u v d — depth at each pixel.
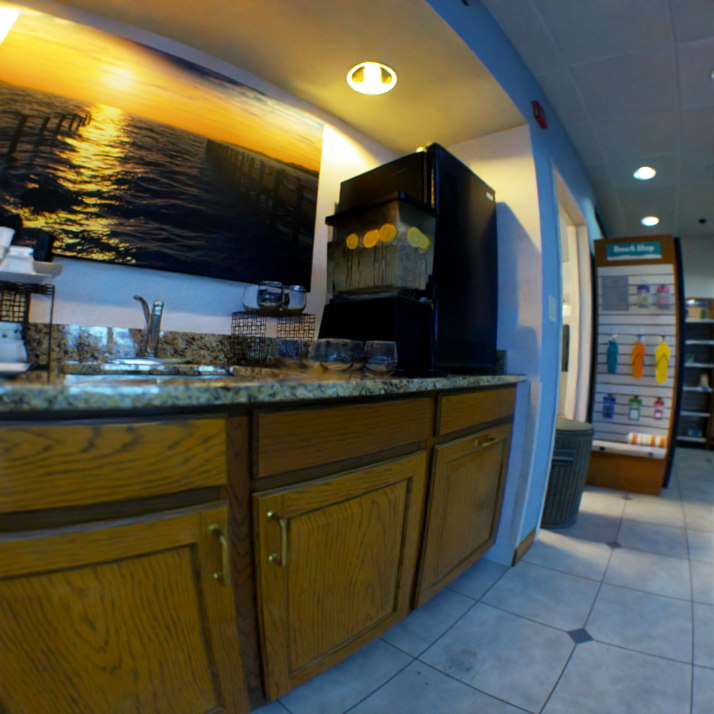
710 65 0.982
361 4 0.774
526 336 1.383
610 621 0.879
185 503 0.481
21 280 0.466
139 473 0.417
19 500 0.305
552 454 1.696
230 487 0.535
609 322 2.259
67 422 0.358
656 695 0.507
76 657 0.317
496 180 1.460
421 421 0.868
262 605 0.556
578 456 1.661
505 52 1.212
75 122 0.710
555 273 1.503
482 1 1.080
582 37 1.149
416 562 0.943
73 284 0.812
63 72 0.641
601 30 1.062
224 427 0.508
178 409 0.476
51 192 0.707
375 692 0.702
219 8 0.760
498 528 1.409
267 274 1.220
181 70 0.893
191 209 1.004
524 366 1.386
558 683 0.658
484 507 1.215
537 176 1.353
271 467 0.568
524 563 1.364
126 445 0.406
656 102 1.436
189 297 1.064
